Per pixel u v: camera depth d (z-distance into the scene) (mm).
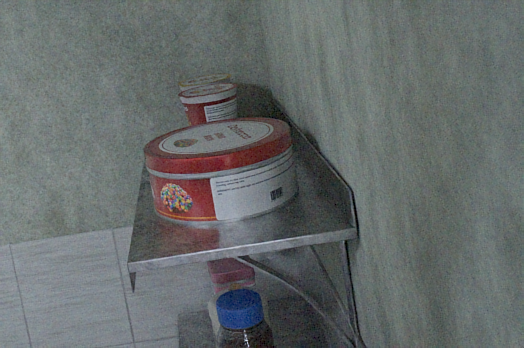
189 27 1214
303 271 1166
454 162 391
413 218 490
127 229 1270
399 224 530
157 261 693
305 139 892
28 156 1263
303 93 879
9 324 1308
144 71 1230
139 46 1223
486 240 364
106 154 1256
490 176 345
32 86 1243
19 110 1251
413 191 479
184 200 768
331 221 705
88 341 1306
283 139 778
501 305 359
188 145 813
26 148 1261
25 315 1305
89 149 1256
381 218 584
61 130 1253
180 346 1157
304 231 692
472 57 342
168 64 1226
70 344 1309
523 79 294
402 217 518
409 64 441
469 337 416
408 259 522
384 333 648
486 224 361
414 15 416
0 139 1260
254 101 1229
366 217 640
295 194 797
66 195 1271
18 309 1303
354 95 605
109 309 1295
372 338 709
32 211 1278
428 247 467
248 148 749
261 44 1213
